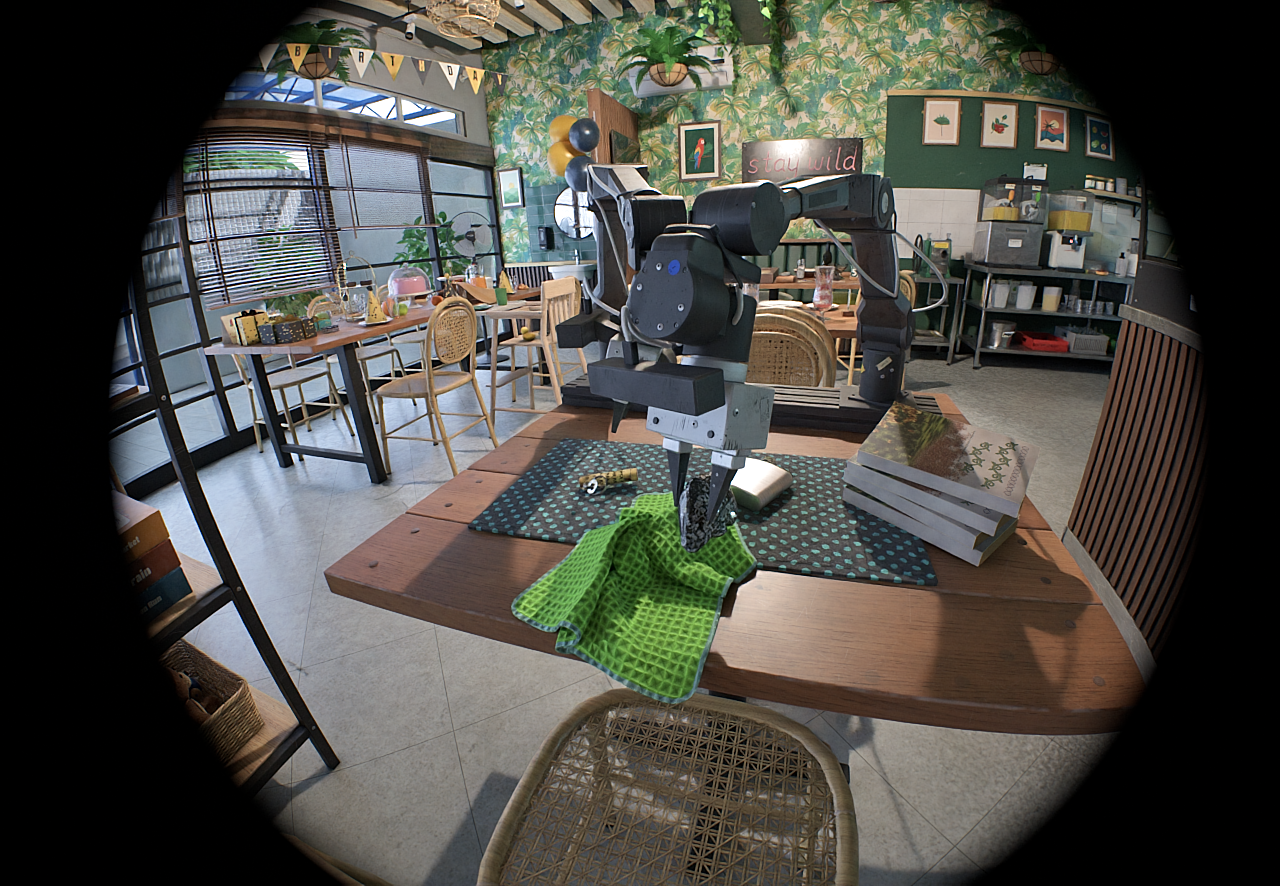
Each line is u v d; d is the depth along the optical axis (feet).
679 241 1.058
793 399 2.803
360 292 21.095
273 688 3.838
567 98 15.116
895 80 12.403
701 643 1.287
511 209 17.120
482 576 1.600
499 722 3.657
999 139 12.135
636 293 1.135
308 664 4.140
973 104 12.024
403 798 3.026
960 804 2.816
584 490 2.114
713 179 14.803
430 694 3.897
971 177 12.771
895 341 2.485
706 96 13.997
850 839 1.558
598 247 2.717
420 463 8.357
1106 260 12.346
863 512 1.861
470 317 7.651
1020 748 3.117
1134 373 4.034
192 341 14.899
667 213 1.582
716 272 1.133
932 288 14.221
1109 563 4.211
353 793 3.017
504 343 8.814
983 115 12.004
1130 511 3.964
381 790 3.066
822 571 1.544
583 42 14.292
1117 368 4.332
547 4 11.647
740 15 11.063
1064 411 9.570
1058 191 12.144
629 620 1.349
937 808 2.822
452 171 17.695
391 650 4.355
